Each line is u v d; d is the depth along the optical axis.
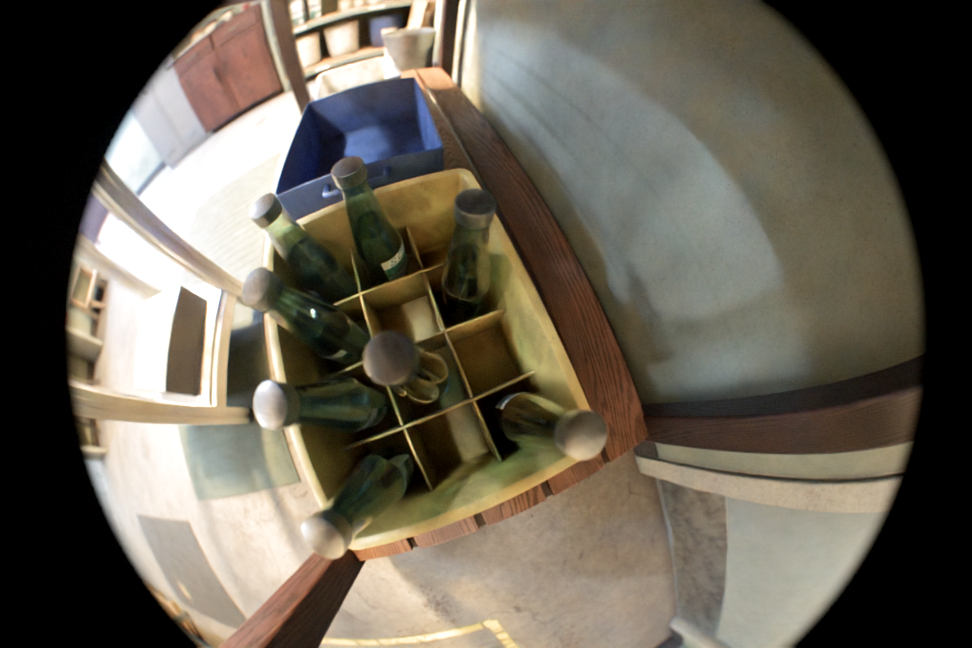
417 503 0.221
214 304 0.338
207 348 0.313
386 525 0.180
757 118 0.104
